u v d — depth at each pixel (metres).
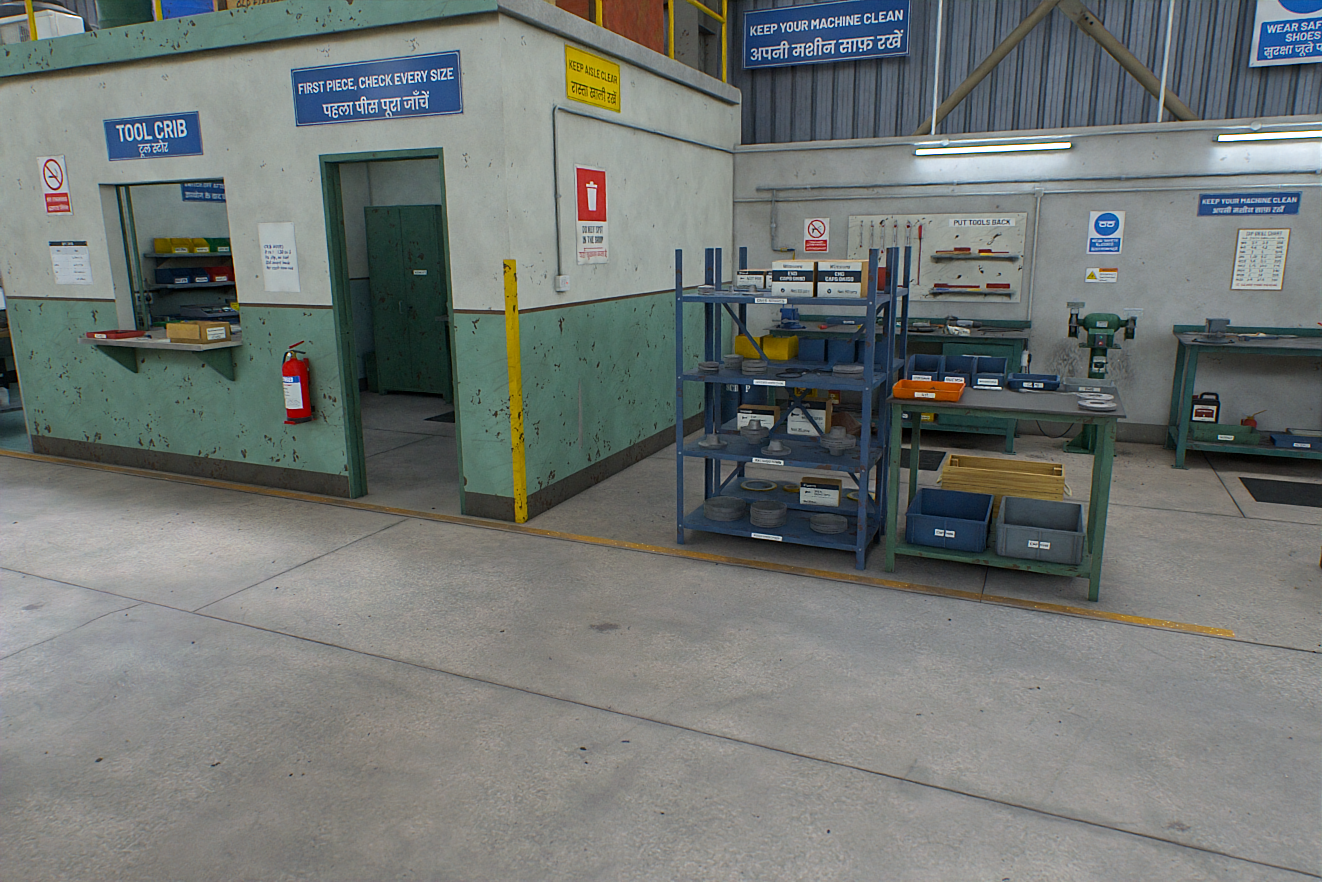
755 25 7.868
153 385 6.096
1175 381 6.543
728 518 4.655
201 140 5.432
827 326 7.094
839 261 4.107
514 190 4.682
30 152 6.119
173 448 6.147
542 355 5.076
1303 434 6.112
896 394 4.078
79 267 6.156
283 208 5.278
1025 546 4.048
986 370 4.549
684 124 6.660
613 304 5.836
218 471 6.004
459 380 5.005
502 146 4.577
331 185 5.144
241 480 5.928
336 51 4.883
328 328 5.329
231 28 5.012
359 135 4.937
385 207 8.732
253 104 5.206
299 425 5.598
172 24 5.189
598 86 5.405
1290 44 6.351
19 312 6.545
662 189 6.394
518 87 4.638
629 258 5.997
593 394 5.684
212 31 5.074
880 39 7.468
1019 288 6.944
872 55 7.520
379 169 9.262
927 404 3.978
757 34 7.878
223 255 7.737
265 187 5.302
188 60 5.344
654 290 6.411
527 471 5.031
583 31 5.082
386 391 9.282
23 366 6.662
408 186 9.155
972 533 4.134
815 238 7.534
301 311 5.390
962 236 7.037
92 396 6.396
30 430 6.795
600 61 5.402
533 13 4.605
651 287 6.360
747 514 4.771
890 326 4.532
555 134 4.977
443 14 4.432
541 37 4.797
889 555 4.229
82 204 6.009
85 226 6.043
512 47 4.559
